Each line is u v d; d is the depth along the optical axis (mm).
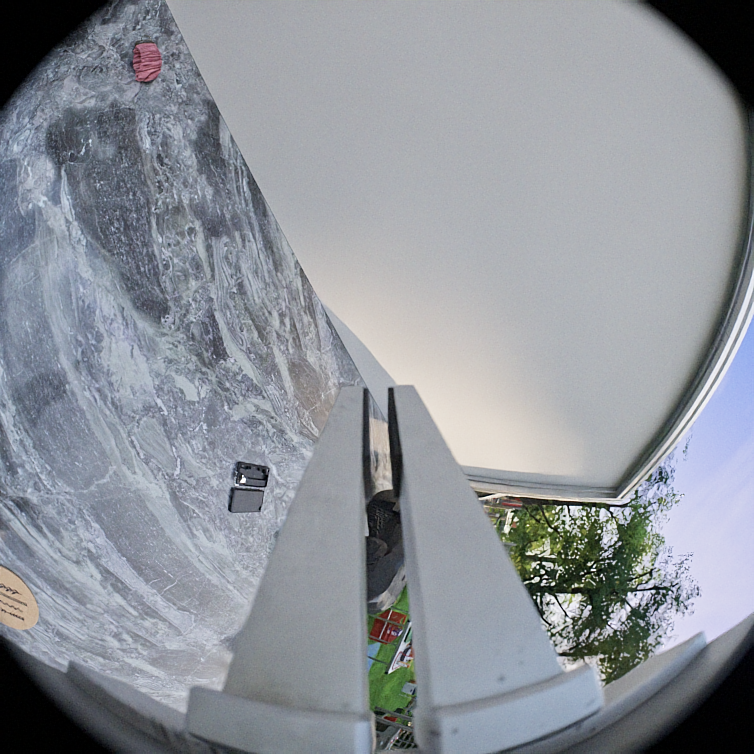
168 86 197
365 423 88
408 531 64
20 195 89
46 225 138
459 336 528
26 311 139
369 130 294
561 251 334
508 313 450
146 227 259
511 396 602
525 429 675
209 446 377
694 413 362
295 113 289
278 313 485
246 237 404
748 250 135
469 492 64
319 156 341
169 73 185
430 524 57
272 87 256
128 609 212
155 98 191
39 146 81
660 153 158
